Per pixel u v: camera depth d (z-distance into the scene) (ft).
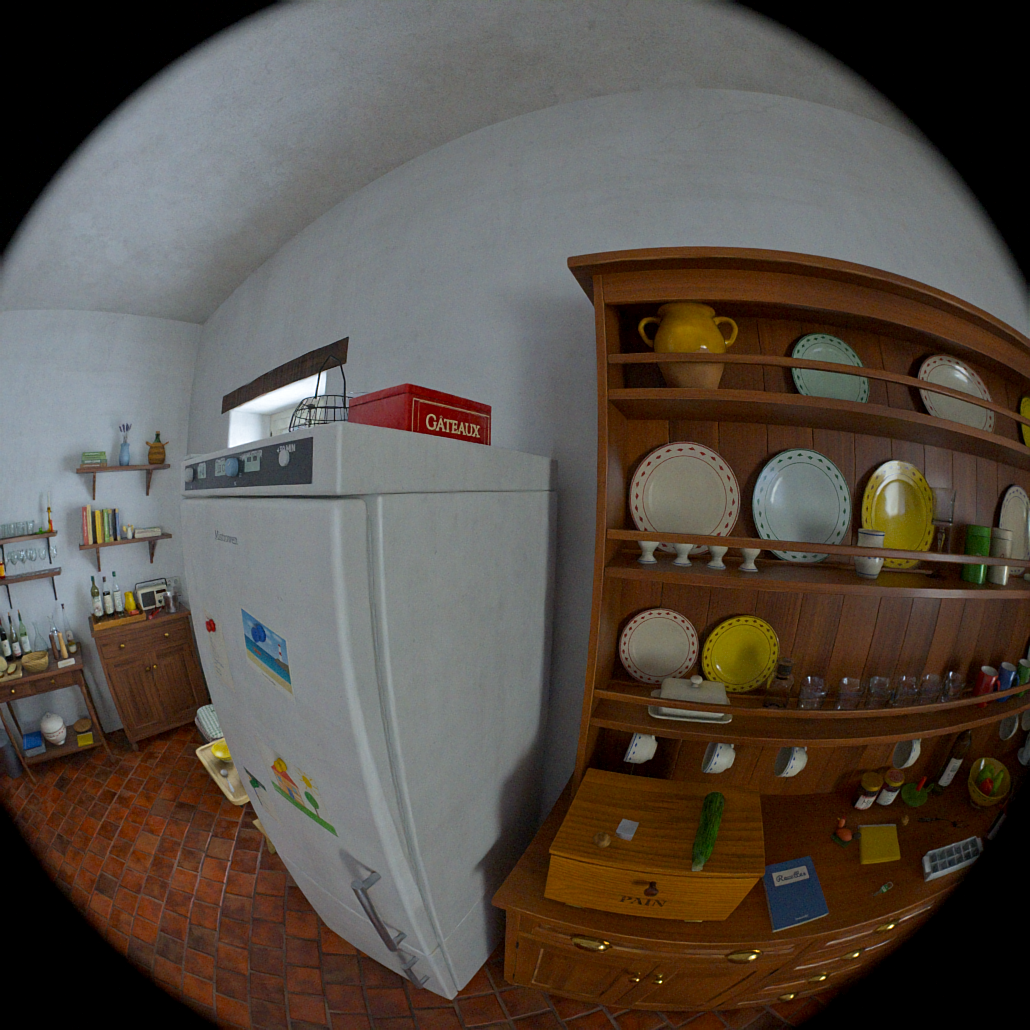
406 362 3.837
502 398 3.382
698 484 2.651
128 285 3.878
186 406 7.126
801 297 1.556
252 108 1.609
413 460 1.508
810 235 1.877
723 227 2.261
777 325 2.215
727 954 1.114
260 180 3.117
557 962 1.750
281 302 4.995
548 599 3.026
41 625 3.429
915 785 1.507
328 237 4.415
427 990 1.963
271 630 1.470
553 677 3.413
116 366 4.979
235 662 1.765
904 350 1.647
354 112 2.386
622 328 2.731
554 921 1.589
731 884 1.254
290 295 4.866
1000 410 0.787
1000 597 0.898
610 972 1.537
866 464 2.015
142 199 2.039
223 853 3.351
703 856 1.405
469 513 1.913
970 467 1.405
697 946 1.139
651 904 1.465
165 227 3.023
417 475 1.538
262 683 1.613
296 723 1.498
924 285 0.928
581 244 2.868
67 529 4.337
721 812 1.709
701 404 2.105
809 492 2.252
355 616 1.272
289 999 1.138
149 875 1.969
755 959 0.921
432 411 2.082
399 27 1.042
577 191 2.780
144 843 2.545
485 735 2.206
